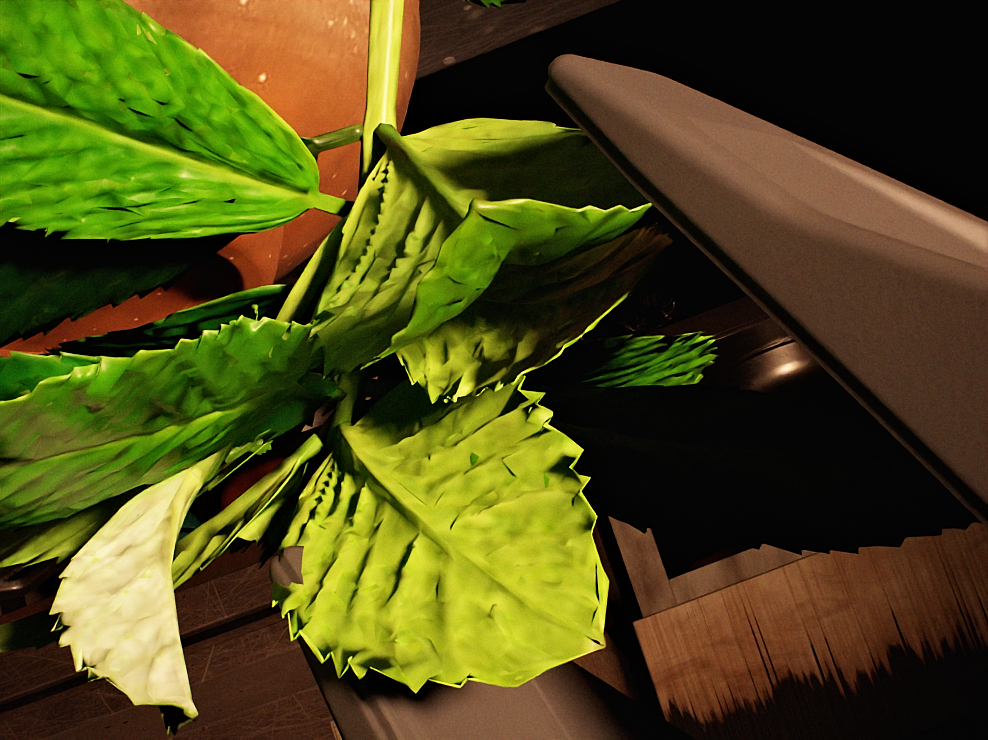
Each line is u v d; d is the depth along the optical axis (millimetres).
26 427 156
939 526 208
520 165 184
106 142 187
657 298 2483
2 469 164
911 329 139
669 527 212
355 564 183
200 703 1489
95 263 204
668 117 158
